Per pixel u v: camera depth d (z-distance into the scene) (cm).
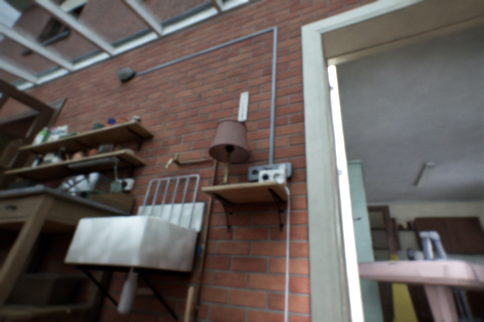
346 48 182.4
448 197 623.8
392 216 672.8
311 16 185.3
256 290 118.3
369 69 279.7
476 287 181.2
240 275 124.1
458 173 499.6
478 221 572.6
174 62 233.8
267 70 179.3
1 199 144.3
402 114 346.4
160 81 230.5
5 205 139.5
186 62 226.6
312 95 152.1
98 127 215.5
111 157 181.6
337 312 101.4
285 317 101.4
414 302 537.3
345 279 124.8
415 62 267.4
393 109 338.2
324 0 187.2
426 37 170.9
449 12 155.8
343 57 188.1
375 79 292.4
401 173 518.0
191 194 158.5
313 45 170.0
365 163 488.4
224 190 123.6
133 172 190.7
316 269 110.4
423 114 343.4
